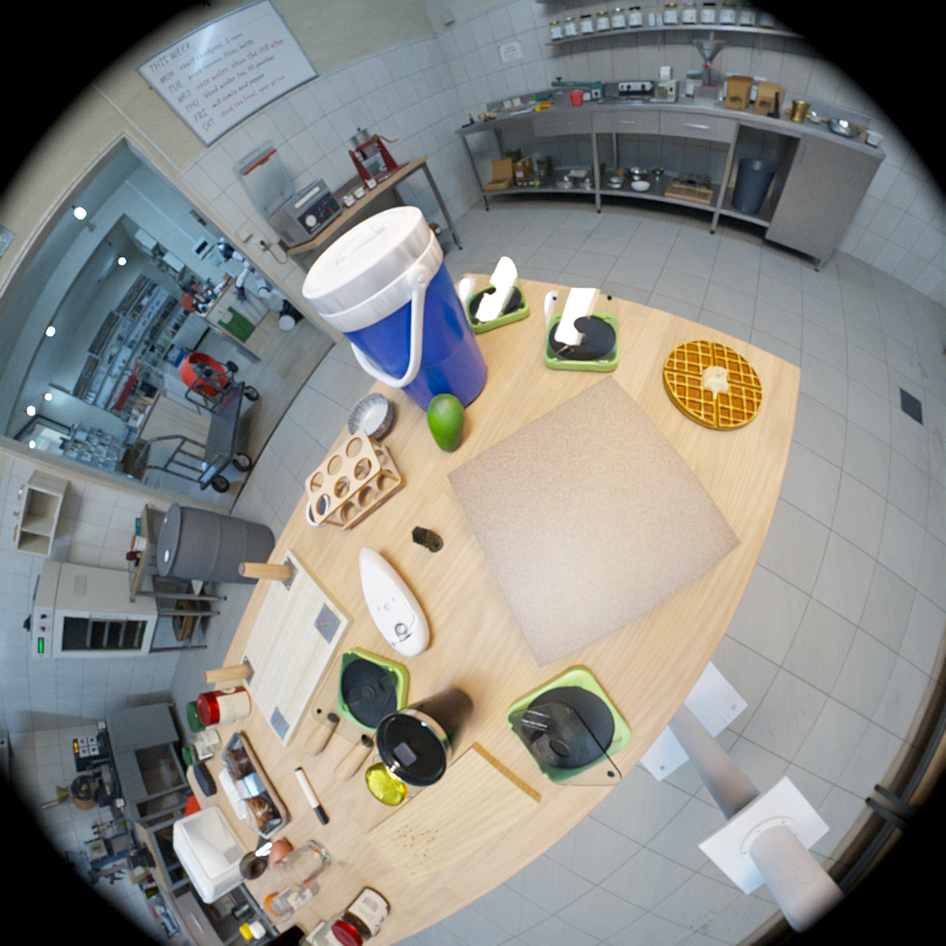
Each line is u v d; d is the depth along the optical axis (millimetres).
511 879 694
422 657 395
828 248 810
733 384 341
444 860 249
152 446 4846
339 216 1335
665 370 389
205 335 5909
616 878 569
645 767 757
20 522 591
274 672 459
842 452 780
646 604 290
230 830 363
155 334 4790
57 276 1303
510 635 365
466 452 478
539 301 534
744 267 1214
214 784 443
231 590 1883
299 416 2168
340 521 497
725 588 284
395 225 251
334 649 432
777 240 1045
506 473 402
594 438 373
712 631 275
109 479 1192
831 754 437
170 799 1173
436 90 1362
